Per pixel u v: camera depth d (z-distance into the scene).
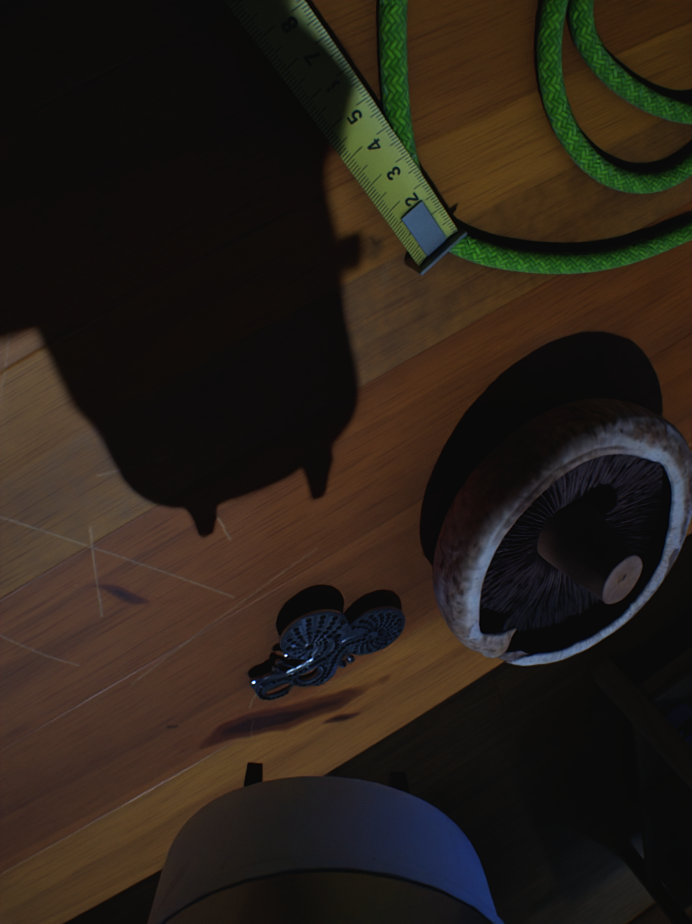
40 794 0.287
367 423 0.263
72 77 0.172
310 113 0.193
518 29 0.212
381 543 0.294
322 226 0.220
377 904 0.114
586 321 0.282
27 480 0.220
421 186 0.217
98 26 0.168
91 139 0.181
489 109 0.222
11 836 0.292
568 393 0.297
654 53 0.235
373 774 2.043
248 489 0.256
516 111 0.226
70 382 0.211
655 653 2.389
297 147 0.204
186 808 0.329
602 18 0.221
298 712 0.325
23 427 0.211
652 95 0.234
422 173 0.224
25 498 0.222
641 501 0.306
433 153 0.222
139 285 0.206
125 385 0.219
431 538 0.305
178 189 0.197
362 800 0.165
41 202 0.183
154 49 0.176
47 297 0.196
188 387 0.228
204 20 0.177
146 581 0.257
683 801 2.390
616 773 2.768
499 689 2.086
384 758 2.023
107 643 0.263
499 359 0.273
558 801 2.668
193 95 0.186
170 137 0.189
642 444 0.268
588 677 2.272
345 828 0.153
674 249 0.283
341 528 0.282
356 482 0.274
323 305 0.233
